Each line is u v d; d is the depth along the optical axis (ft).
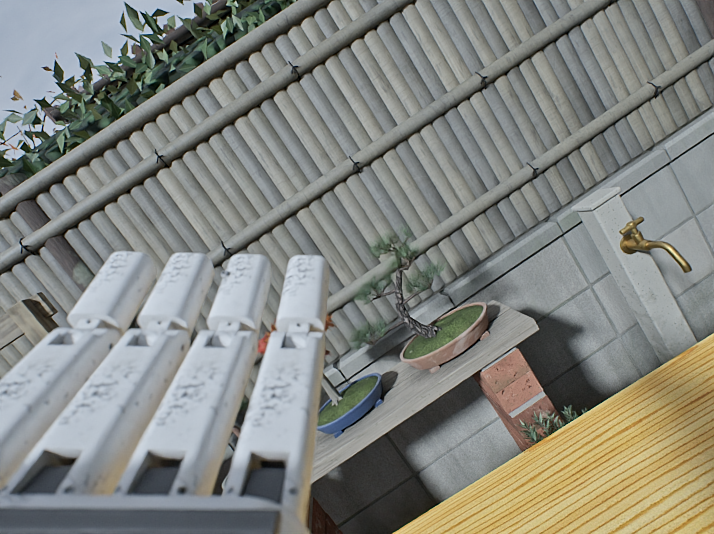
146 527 0.175
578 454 1.644
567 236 4.065
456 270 4.106
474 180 3.996
